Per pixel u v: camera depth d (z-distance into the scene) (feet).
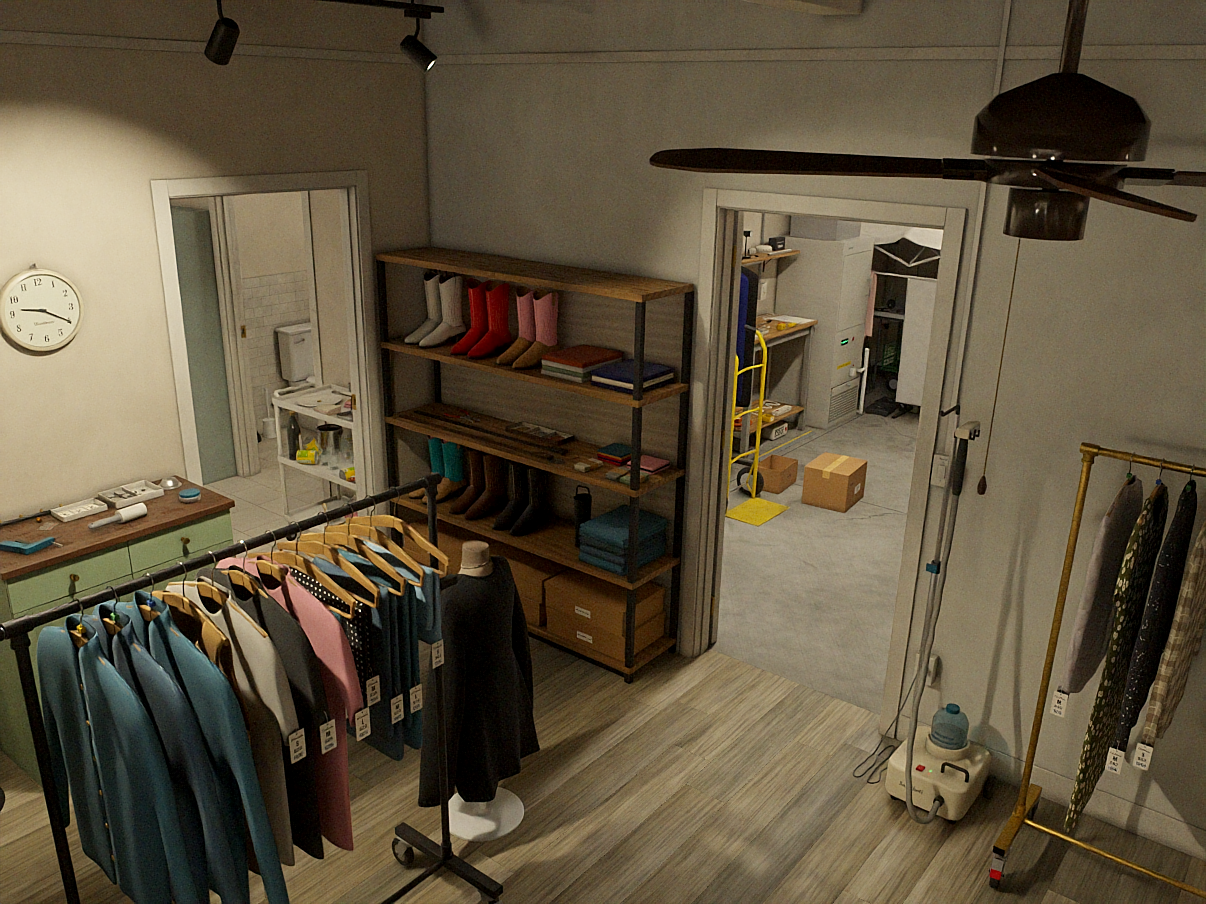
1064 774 12.198
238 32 8.692
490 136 15.370
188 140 13.089
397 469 17.325
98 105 12.095
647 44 13.261
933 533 12.485
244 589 7.931
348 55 14.689
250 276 24.193
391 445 16.860
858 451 25.048
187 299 20.657
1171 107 9.777
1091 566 9.348
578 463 14.468
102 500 13.003
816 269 25.697
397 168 15.889
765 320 25.494
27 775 12.405
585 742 13.353
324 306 19.021
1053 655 10.597
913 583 12.788
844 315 25.993
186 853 6.660
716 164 4.870
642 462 14.517
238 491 21.627
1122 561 9.228
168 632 7.065
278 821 7.806
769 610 16.991
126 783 6.798
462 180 15.968
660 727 13.713
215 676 6.817
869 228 27.350
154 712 6.828
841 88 11.790
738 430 24.412
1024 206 4.563
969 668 12.637
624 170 13.995
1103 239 10.458
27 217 11.745
